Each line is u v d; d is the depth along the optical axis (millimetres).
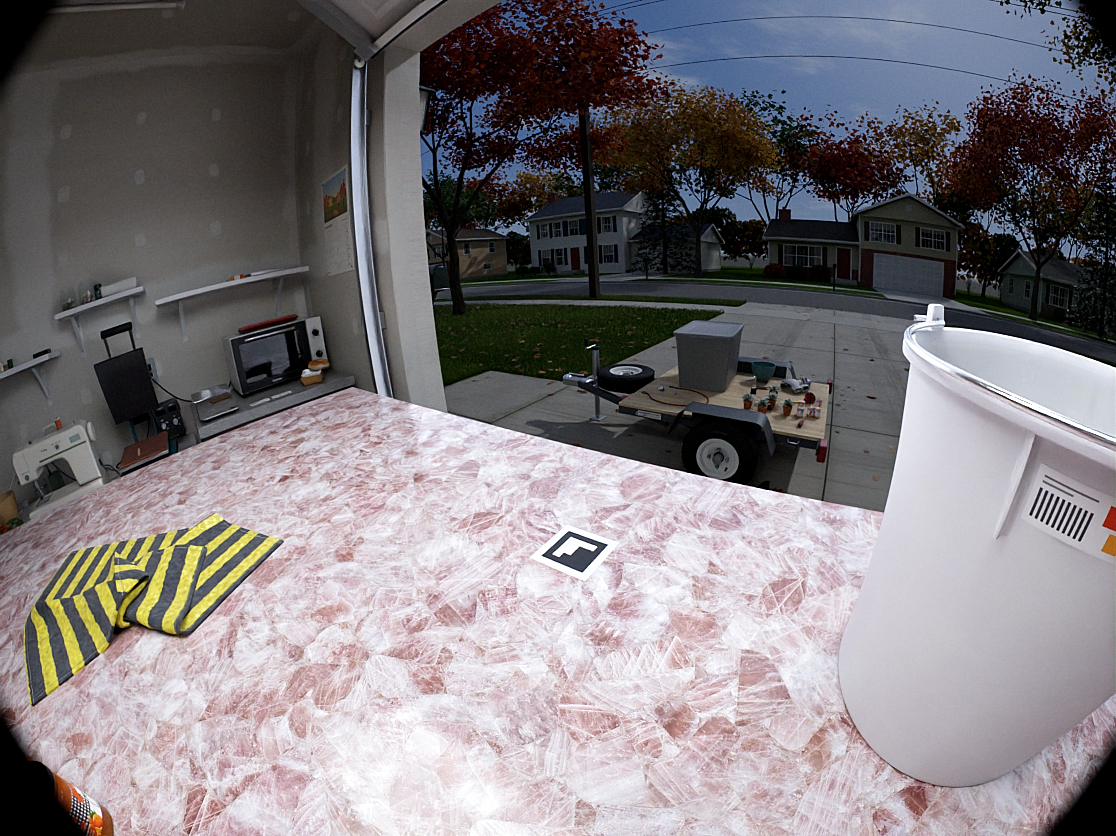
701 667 298
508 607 389
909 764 136
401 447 780
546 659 324
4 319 487
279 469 692
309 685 269
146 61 697
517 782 207
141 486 585
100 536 392
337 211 1387
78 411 876
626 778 207
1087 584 59
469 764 220
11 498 462
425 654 326
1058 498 79
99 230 833
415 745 231
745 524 488
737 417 1945
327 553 463
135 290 983
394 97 1078
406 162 1197
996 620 104
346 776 190
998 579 107
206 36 819
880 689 181
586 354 5397
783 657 289
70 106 476
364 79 1022
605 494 590
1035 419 90
